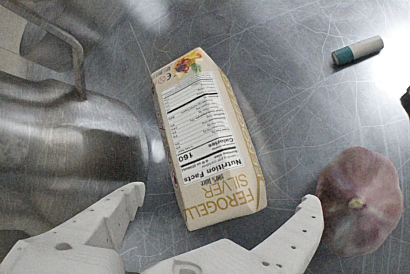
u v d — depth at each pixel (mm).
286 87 152
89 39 231
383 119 122
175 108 133
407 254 99
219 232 155
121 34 230
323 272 123
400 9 117
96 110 150
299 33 152
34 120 105
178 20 199
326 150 136
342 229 93
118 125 164
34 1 402
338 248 97
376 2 127
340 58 129
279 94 153
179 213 169
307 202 88
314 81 144
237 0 177
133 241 183
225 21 178
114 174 151
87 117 138
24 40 253
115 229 82
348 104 133
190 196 121
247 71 164
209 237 158
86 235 64
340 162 106
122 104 192
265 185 148
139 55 211
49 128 114
